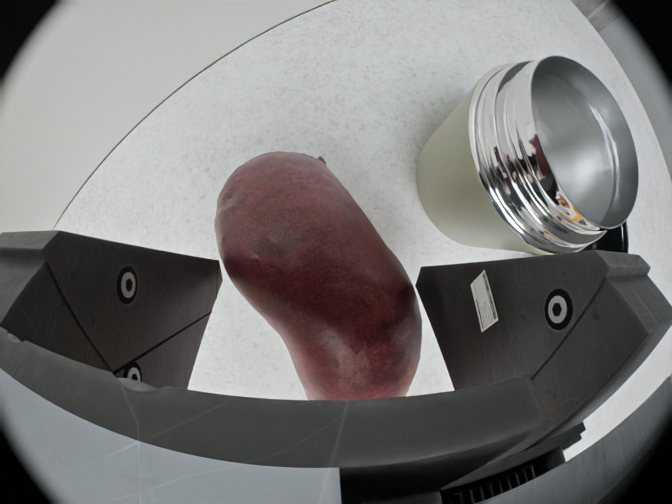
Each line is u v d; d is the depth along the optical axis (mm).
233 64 206
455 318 90
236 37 191
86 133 168
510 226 107
